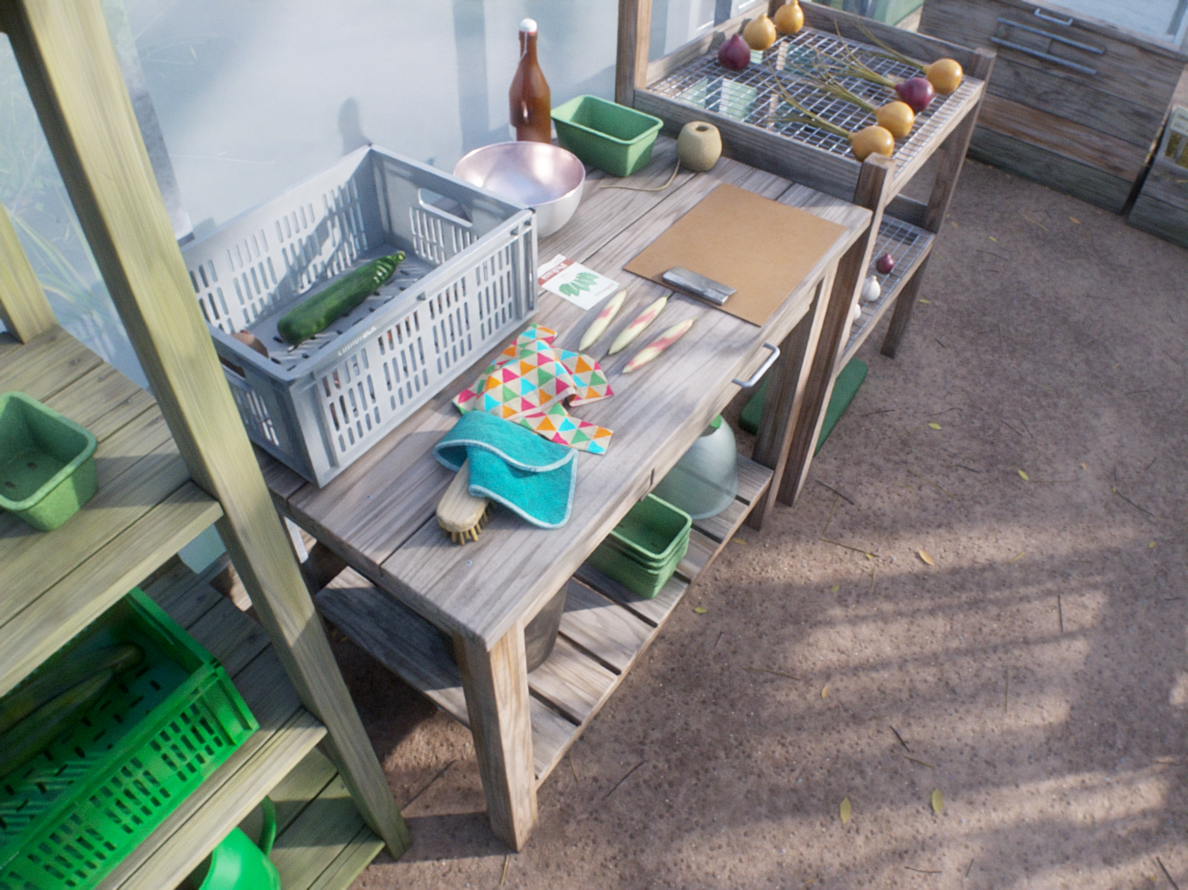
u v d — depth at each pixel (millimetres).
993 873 1416
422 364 1087
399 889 1392
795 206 1400
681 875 1422
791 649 1732
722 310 1197
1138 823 1467
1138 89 2689
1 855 735
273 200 1066
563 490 958
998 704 1647
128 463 741
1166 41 2562
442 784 1524
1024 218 2929
